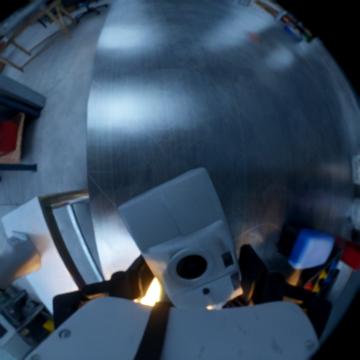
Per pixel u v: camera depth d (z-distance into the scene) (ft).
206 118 0.336
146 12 0.272
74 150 3.395
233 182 0.348
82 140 3.338
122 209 0.273
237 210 0.356
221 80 0.311
